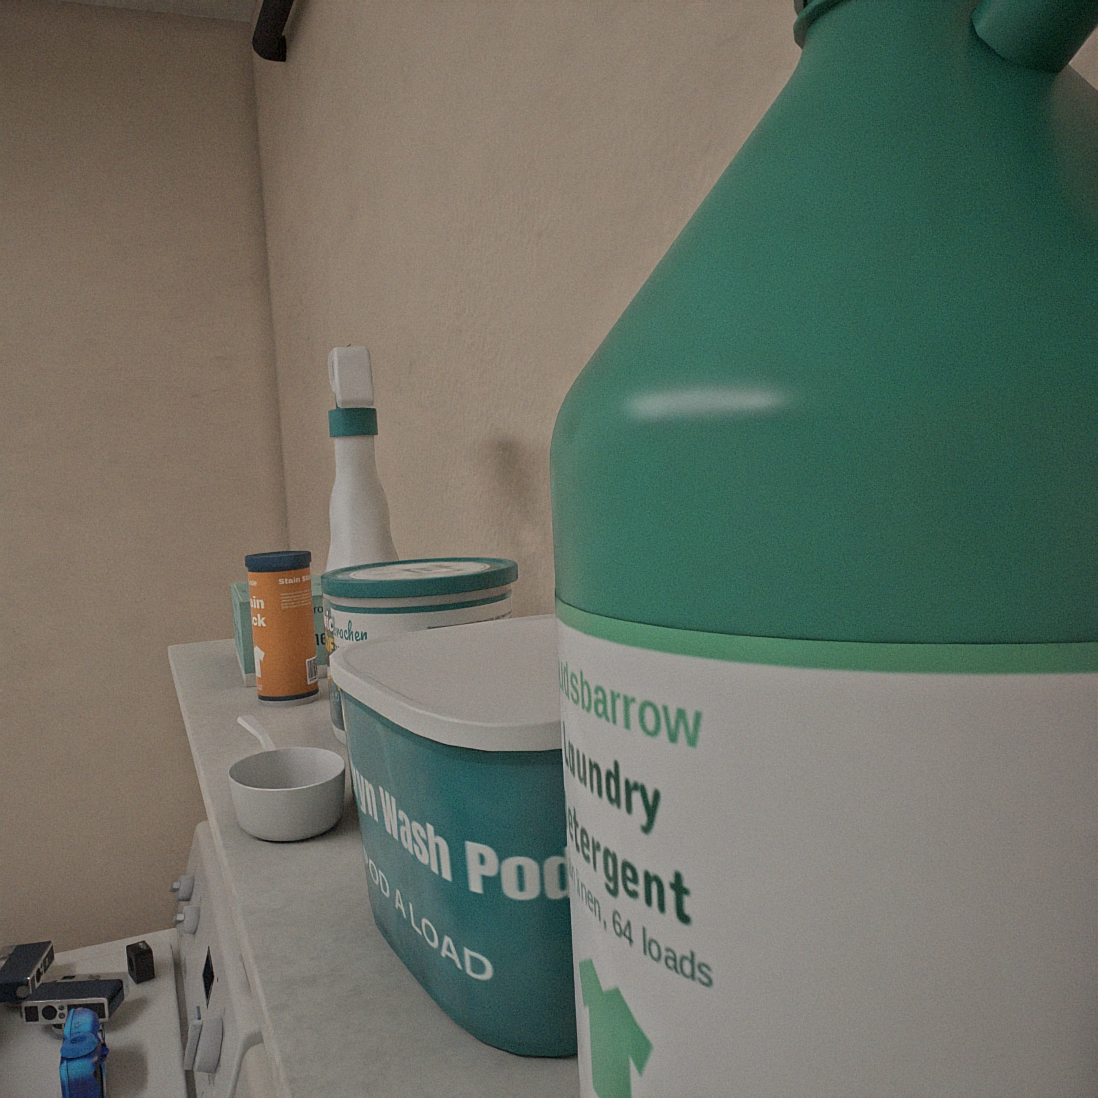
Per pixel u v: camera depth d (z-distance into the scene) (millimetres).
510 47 689
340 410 676
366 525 669
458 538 890
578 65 596
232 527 1801
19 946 1454
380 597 512
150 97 1704
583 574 180
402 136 947
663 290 179
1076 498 131
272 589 786
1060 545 132
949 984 140
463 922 318
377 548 665
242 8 1704
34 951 1436
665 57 506
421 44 871
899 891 141
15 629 1677
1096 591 132
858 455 138
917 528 136
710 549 152
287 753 569
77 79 1660
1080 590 132
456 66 793
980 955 139
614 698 173
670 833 163
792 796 147
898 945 142
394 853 363
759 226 167
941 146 158
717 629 153
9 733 1684
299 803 498
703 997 162
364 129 1077
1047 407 131
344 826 525
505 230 726
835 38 185
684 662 158
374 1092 301
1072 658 133
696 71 481
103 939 1762
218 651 1057
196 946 1397
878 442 137
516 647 415
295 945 397
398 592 510
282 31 1387
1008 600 134
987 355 134
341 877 460
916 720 138
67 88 1656
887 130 163
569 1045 312
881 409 137
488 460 800
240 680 905
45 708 1702
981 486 133
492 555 810
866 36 180
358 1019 341
